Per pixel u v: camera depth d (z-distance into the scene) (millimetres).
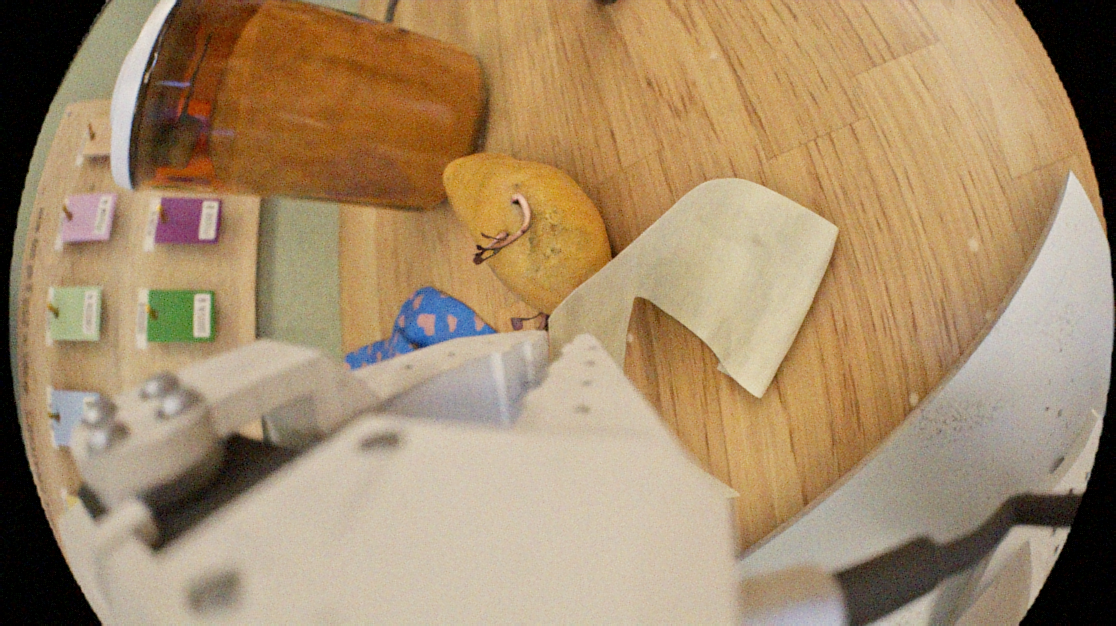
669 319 181
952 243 103
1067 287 62
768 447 148
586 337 96
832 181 132
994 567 62
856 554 107
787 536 125
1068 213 59
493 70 275
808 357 139
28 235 184
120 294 295
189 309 337
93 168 272
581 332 129
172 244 345
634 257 133
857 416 125
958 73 92
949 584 81
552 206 176
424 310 309
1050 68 50
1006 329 80
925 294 110
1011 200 85
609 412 56
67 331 230
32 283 195
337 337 474
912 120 109
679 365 177
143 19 311
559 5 231
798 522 123
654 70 185
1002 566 60
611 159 203
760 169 152
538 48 243
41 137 176
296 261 458
